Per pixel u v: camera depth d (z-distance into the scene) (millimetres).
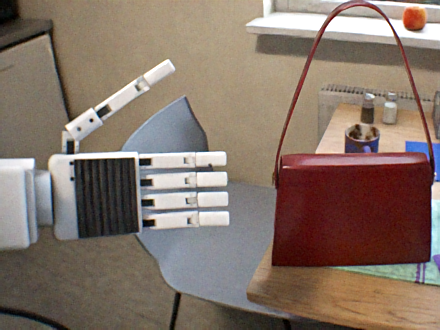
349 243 587
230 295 846
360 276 586
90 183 325
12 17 1643
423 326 486
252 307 806
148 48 1538
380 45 1239
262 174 1577
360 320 509
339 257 595
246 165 1586
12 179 256
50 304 1227
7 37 1431
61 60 1742
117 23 1547
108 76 1667
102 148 1860
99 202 326
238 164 1598
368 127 874
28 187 268
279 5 1412
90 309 1234
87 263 1448
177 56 1504
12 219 251
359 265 598
